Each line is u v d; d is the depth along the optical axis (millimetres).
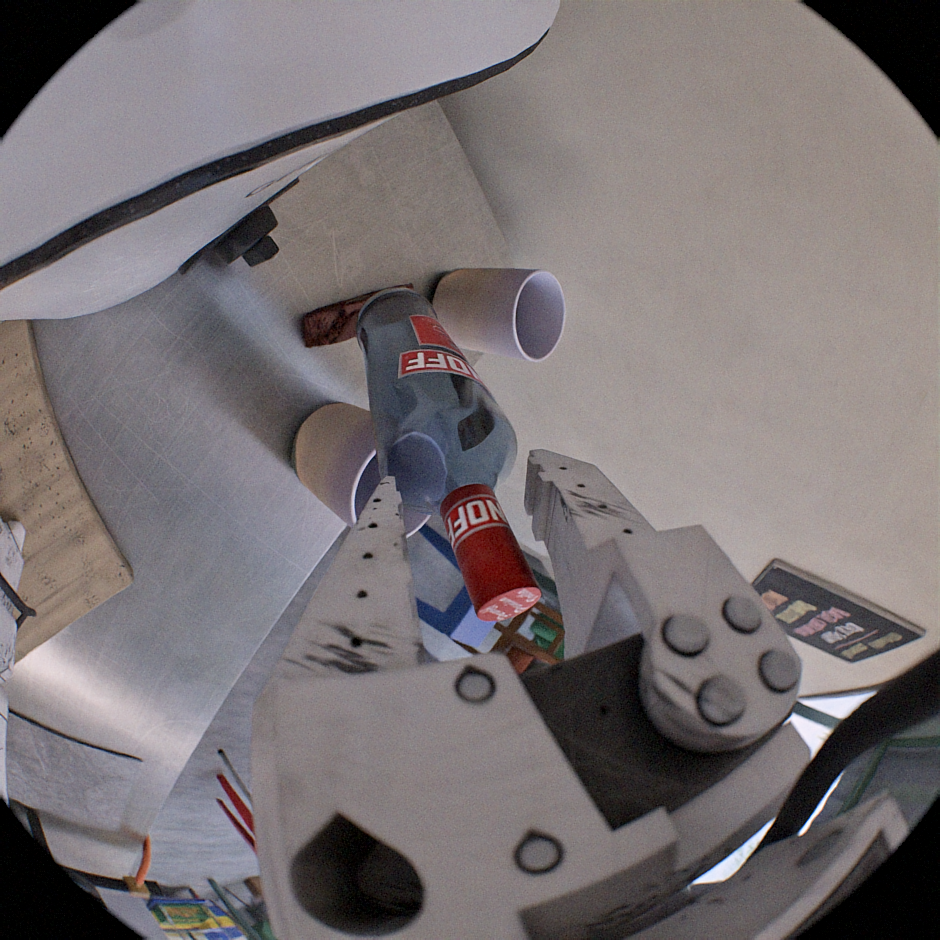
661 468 610
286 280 205
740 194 192
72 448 129
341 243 221
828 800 594
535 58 176
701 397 422
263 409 227
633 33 111
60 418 118
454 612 1268
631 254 326
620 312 404
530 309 303
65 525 123
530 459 101
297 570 287
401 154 218
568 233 352
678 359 402
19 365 78
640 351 435
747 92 105
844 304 187
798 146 113
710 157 182
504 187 341
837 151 87
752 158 155
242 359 204
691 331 355
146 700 189
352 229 222
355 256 234
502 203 363
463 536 84
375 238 238
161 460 181
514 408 776
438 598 1911
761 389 340
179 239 62
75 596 130
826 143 90
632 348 440
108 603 162
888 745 437
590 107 203
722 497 548
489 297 250
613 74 160
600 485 87
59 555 120
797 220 169
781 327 264
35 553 104
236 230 121
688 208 239
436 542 1438
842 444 289
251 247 137
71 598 127
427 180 244
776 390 324
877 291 146
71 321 106
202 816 1004
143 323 146
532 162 292
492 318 253
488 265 328
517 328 314
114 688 163
